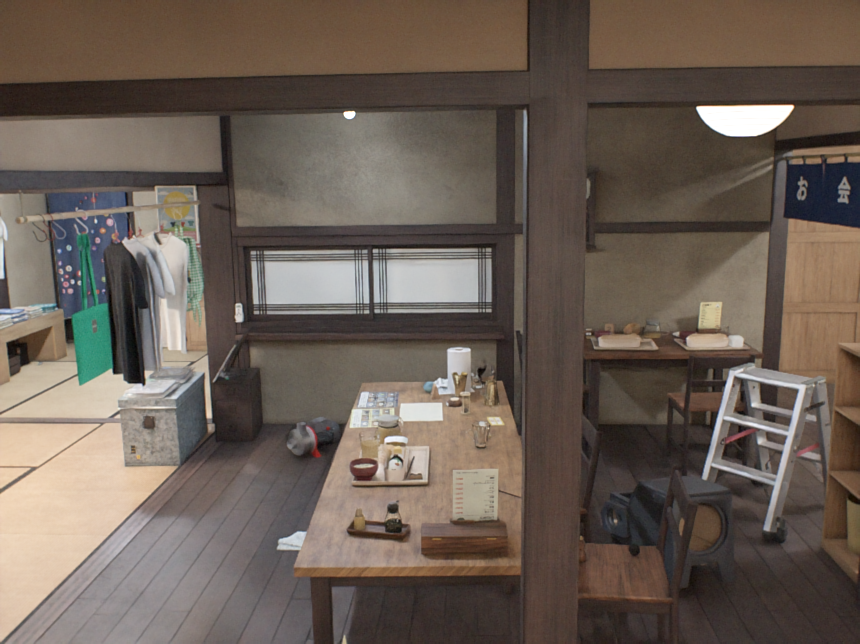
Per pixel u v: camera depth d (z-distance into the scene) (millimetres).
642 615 3301
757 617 3267
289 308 5856
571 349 1750
